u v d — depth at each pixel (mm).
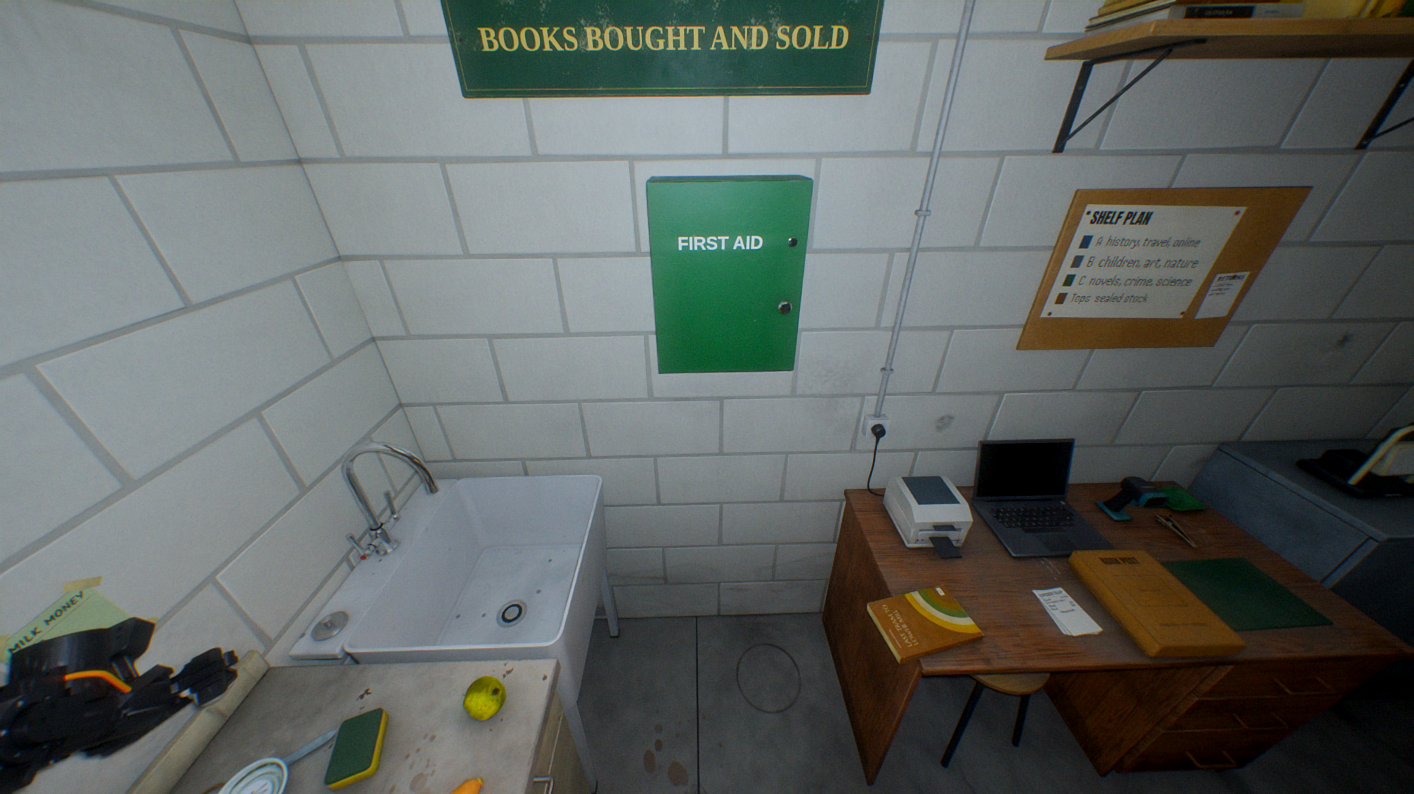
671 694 1628
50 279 610
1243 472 1404
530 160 1016
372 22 885
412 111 962
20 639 575
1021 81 963
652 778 1413
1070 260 1146
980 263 1162
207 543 799
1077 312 1220
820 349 1274
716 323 1064
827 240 1121
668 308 1042
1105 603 1118
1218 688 1103
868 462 1492
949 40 924
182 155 773
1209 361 1328
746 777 1413
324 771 731
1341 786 1380
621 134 993
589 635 1283
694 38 895
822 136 1006
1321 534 1231
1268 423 1452
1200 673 1117
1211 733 1229
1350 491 1237
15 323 578
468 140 992
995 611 1123
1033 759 1447
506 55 901
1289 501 1297
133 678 523
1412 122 1023
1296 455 1399
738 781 1405
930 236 1124
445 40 903
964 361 1306
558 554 1530
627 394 1334
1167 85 974
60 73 624
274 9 871
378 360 1242
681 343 1088
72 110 636
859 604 1430
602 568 1471
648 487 1522
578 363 1278
